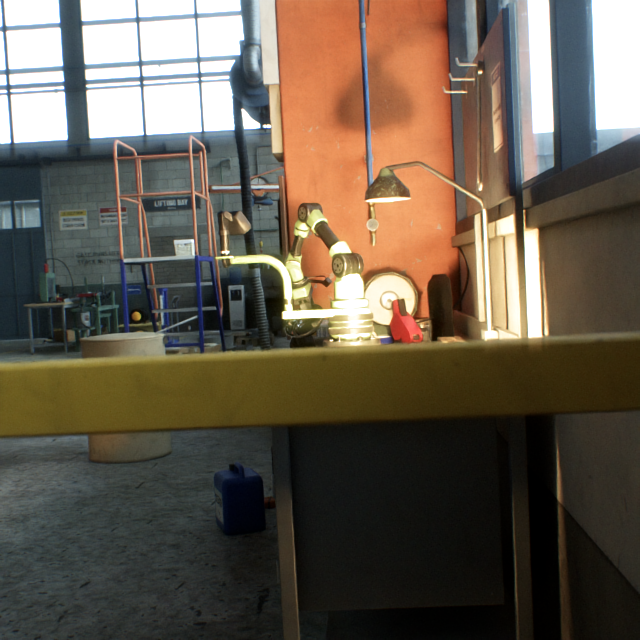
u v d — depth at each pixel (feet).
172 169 66.463
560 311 7.037
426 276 13.881
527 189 7.883
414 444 7.678
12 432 2.468
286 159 13.876
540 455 8.149
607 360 2.384
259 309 33.625
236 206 66.406
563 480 7.238
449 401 2.409
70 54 66.318
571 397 2.394
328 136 13.827
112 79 66.369
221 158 66.254
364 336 9.202
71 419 2.458
